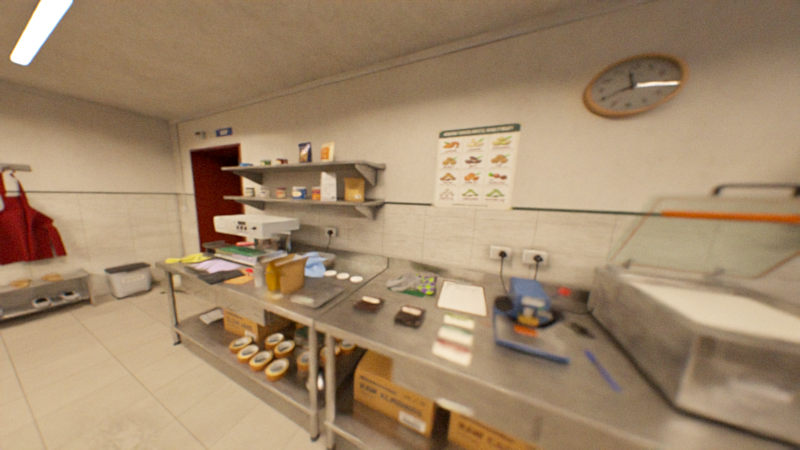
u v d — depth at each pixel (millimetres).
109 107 2116
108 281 2224
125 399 1128
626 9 840
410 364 652
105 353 1438
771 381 431
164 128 2485
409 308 874
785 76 706
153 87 1705
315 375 909
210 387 1209
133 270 2183
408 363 655
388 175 1374
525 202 1066
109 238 2201
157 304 2066
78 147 1981
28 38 1131
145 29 1087
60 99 1866
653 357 573
